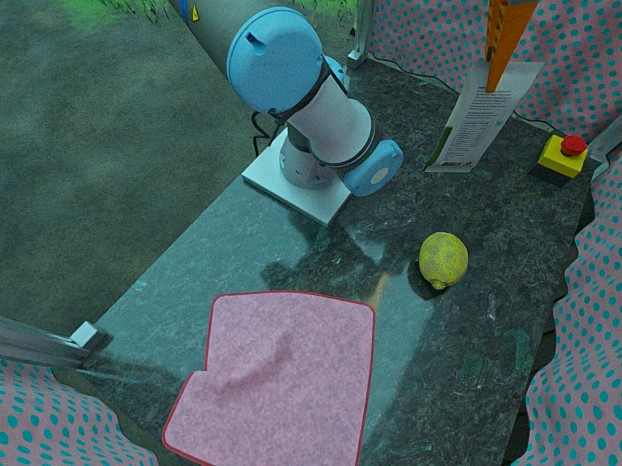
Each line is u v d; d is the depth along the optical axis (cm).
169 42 224.3
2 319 37.5
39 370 46.5
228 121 194.4
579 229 93.4
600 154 67.7
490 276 57.6
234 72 23.8
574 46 61.1
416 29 74.1
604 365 38.3
